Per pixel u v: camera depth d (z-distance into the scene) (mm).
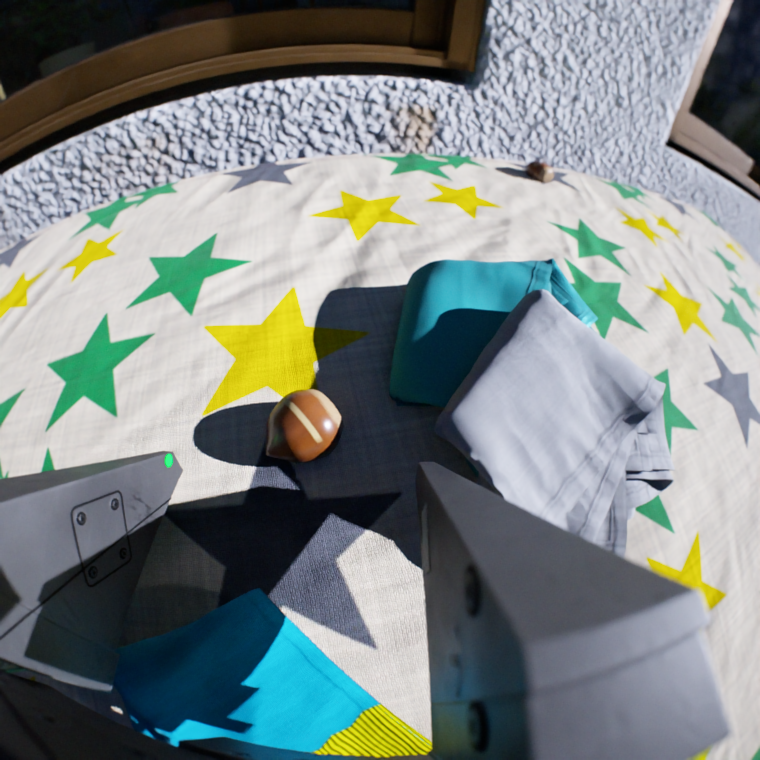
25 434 125
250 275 194
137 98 294
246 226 226
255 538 115
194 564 107
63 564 53
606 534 114
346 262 204
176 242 216
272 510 122
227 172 288
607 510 116
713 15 166
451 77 378
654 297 216
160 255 207
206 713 71
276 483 128
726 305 234
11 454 117
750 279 295
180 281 191
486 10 245
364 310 181
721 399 163
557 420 122
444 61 310
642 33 233
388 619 102
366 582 109
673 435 146
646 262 247
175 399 145
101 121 298
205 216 236
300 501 124
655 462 125
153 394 146
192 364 156
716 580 99
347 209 242
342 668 91
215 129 324
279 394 150
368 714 80
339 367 160
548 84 333
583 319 170
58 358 154
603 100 348
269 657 87
